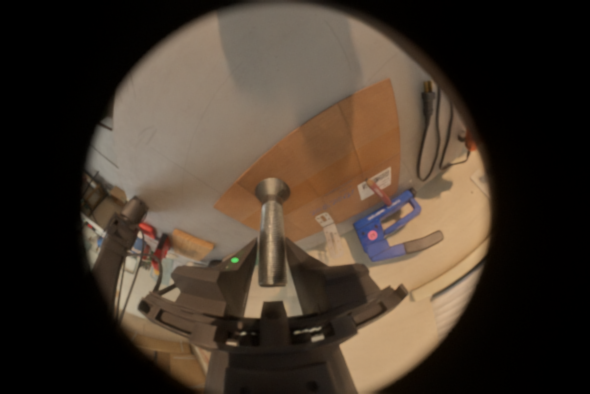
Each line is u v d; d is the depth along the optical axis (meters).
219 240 0.313
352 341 0.173
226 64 0.056
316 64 0.063
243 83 0.074
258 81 0.075
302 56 0.058
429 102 0.053
